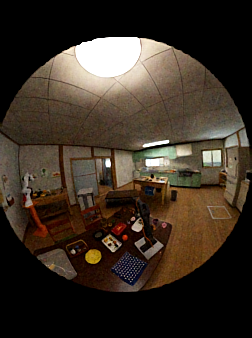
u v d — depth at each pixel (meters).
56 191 1.763
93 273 0.188
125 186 4.430
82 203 1.515
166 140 2.768
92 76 0.388
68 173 2.279
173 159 3.731
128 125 1.526
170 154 3.550
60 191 1.787
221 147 1.794
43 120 0.736
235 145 0.869
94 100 0.718
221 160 1.867
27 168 1.222
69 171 2.311
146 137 2.448
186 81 0.350
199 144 2.648
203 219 0.940
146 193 2.565
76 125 1.221
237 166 0.610
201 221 0.922
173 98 0.666
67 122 1.042
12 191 0.560
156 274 0.300
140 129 1.767
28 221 0.784
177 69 0.256
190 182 2.745
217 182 2.015
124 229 0.700
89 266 0.247
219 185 1.840
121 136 2.220
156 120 1.309
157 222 0.715
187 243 0.624
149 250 0.402
